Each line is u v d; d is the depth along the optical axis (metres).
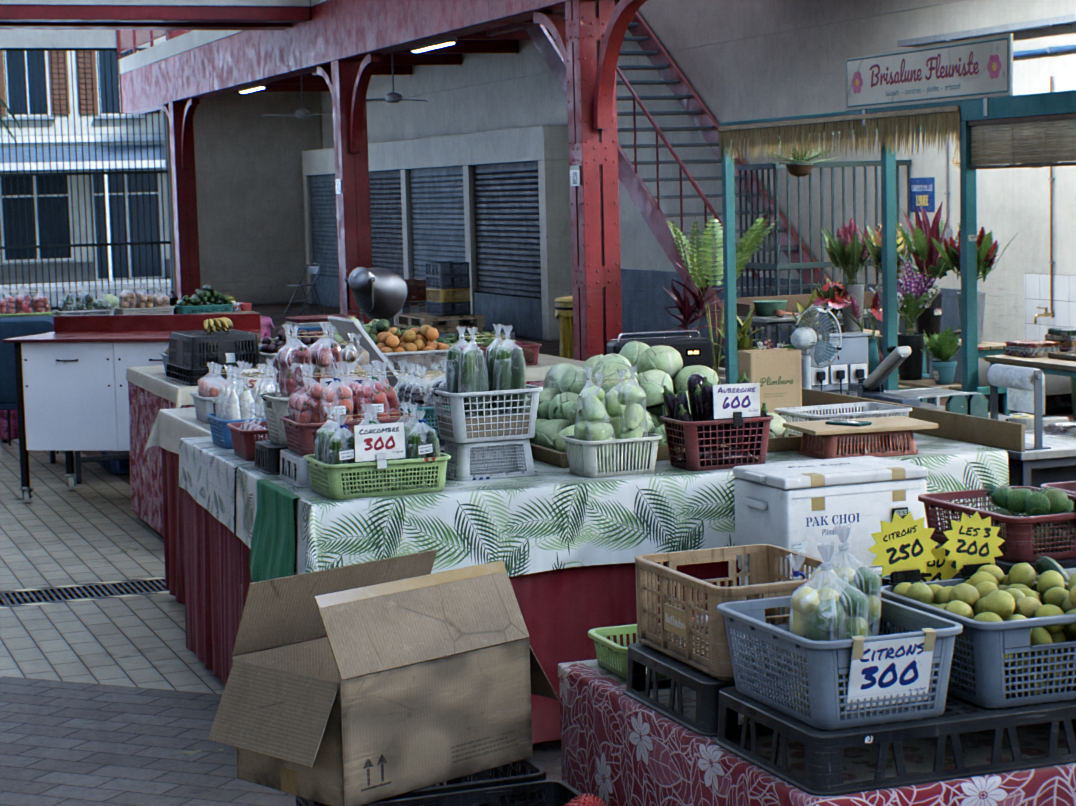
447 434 7.198
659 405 7.832
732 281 15.537
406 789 4.038
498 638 4.188
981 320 14.004
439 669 4.080
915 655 3.473
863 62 13.497
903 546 3.884
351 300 23.577
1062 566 4.052
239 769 4.162
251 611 4.124
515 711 4.228
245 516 7.532
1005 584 3.861
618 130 22.098
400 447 6.812
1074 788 3.550
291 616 4.209
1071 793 3.549
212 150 36.819
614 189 16.907
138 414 12.187
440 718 4.089
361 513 6.733
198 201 36.808
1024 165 11.909
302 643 4.262
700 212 21.126
